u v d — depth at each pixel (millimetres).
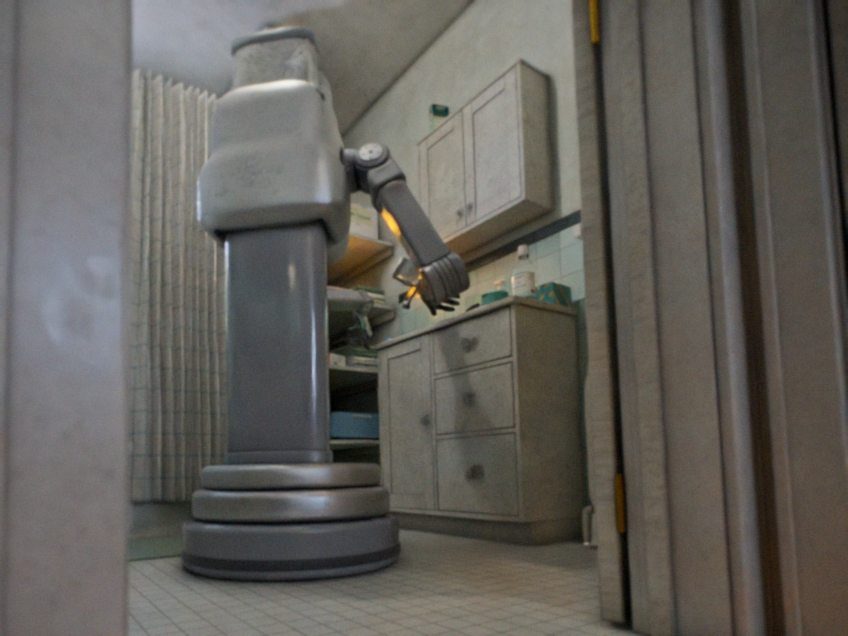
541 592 1117
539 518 1809
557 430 1892
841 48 693
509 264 2295
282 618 957
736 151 784
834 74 699
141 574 1408
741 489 723
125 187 323
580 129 921
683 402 778
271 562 1259
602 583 869
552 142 2131
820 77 706
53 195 301
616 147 873
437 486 2125
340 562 1293
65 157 306
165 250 2278
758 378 760
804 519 697
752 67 753
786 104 723
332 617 957
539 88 2119
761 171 741
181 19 2582
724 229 749
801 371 703
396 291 2980
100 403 307
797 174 711
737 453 725
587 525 1807
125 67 328
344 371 2810
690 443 769
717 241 749
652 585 799
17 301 288
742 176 781
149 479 2181
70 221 305
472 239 2376
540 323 1882
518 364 1806
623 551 868
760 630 724
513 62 2083
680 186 788
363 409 3235
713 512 742
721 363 742
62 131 306
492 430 1887
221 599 1110
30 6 302
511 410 1815
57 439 294
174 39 2700
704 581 750
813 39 702
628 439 851
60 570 290
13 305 287
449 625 894
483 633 847
